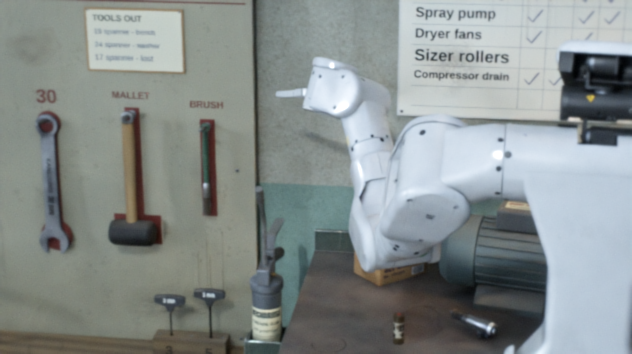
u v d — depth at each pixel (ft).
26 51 8.411
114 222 8.542
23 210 8.821
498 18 7.952
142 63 8.299
